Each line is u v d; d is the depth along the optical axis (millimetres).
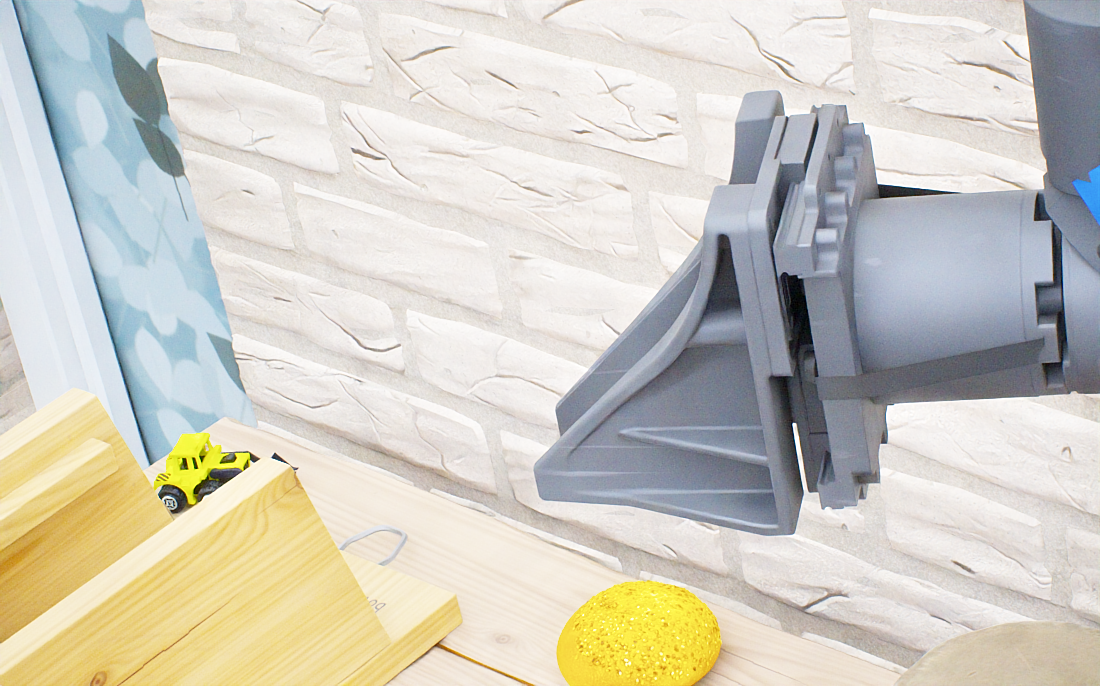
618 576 1453
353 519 1542
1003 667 1189
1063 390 801
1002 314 786
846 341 788
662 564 1589
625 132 1429
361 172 1603
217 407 2079
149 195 2003
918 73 1271
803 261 771
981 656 1199
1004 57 1232
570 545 1639
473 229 1560
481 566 1482
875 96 1300
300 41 1584
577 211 1487
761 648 1381
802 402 820
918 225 799
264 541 1328
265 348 1763
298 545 1345
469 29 1479
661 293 859
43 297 2102
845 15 1287
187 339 2062
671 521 1560
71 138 2040
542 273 1531
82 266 2098
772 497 834
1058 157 768
